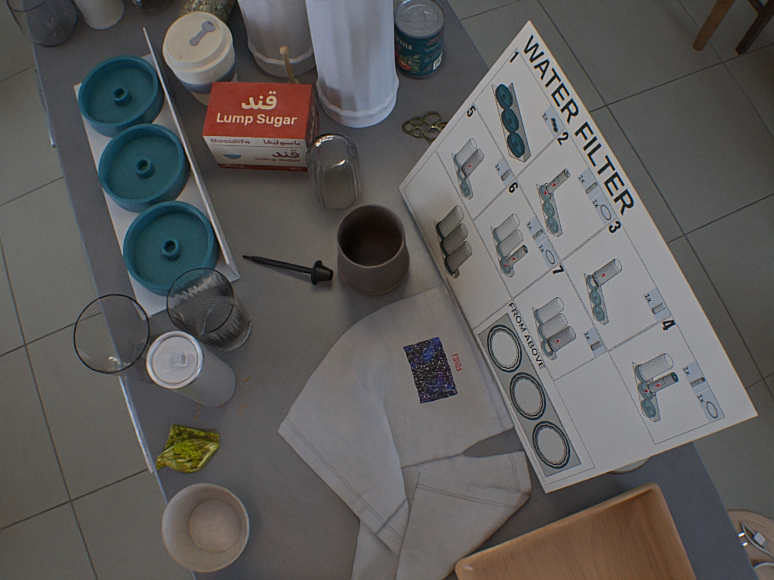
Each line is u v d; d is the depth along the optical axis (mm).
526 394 760
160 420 813
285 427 807
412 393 818
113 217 888
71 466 1669
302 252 873
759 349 1739
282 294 857
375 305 852
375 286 812
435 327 841
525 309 733
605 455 679
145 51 969
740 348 1740
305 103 834
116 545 1612
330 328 844
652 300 595
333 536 772
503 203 727
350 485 785
